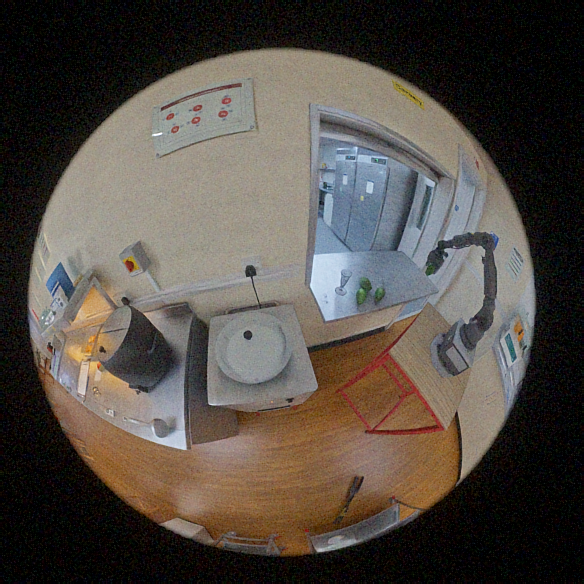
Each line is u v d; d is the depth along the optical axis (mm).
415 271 935
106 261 430
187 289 698
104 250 389
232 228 549
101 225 303
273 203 507
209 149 303
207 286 707
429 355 488
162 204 391
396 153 411
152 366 458
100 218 278
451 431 548
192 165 328
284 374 589
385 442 821
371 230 1953
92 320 624
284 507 478
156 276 605
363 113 212
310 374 583
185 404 475
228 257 641
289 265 724
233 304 861
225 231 551
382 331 1626
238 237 583
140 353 401
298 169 419
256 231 581
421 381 423
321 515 358
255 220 545
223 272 692
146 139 166
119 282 544
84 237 270
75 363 396
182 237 517
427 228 768
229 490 592
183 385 518
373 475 603
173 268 605
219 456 844
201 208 457
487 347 498
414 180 1229
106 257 417
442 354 408
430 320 611
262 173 414
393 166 1128
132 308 453
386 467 623
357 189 1913
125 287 580
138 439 728
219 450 887
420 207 1343
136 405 408
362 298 720
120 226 364
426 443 629
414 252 1008
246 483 673
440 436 595
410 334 576
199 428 490
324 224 3703
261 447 939
